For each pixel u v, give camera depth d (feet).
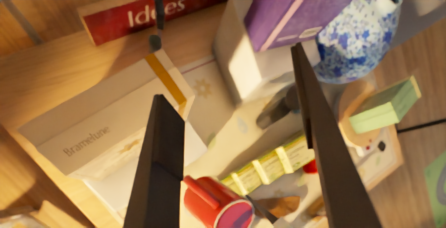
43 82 1.334
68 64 1.369
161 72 0.895
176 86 0.921
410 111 6.558
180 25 1.590
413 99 1.900
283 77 1.551
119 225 1.622
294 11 1.059
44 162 1.392
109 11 1.224
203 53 1.683
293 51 0.240
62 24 3.112
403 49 6.037
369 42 1.475
